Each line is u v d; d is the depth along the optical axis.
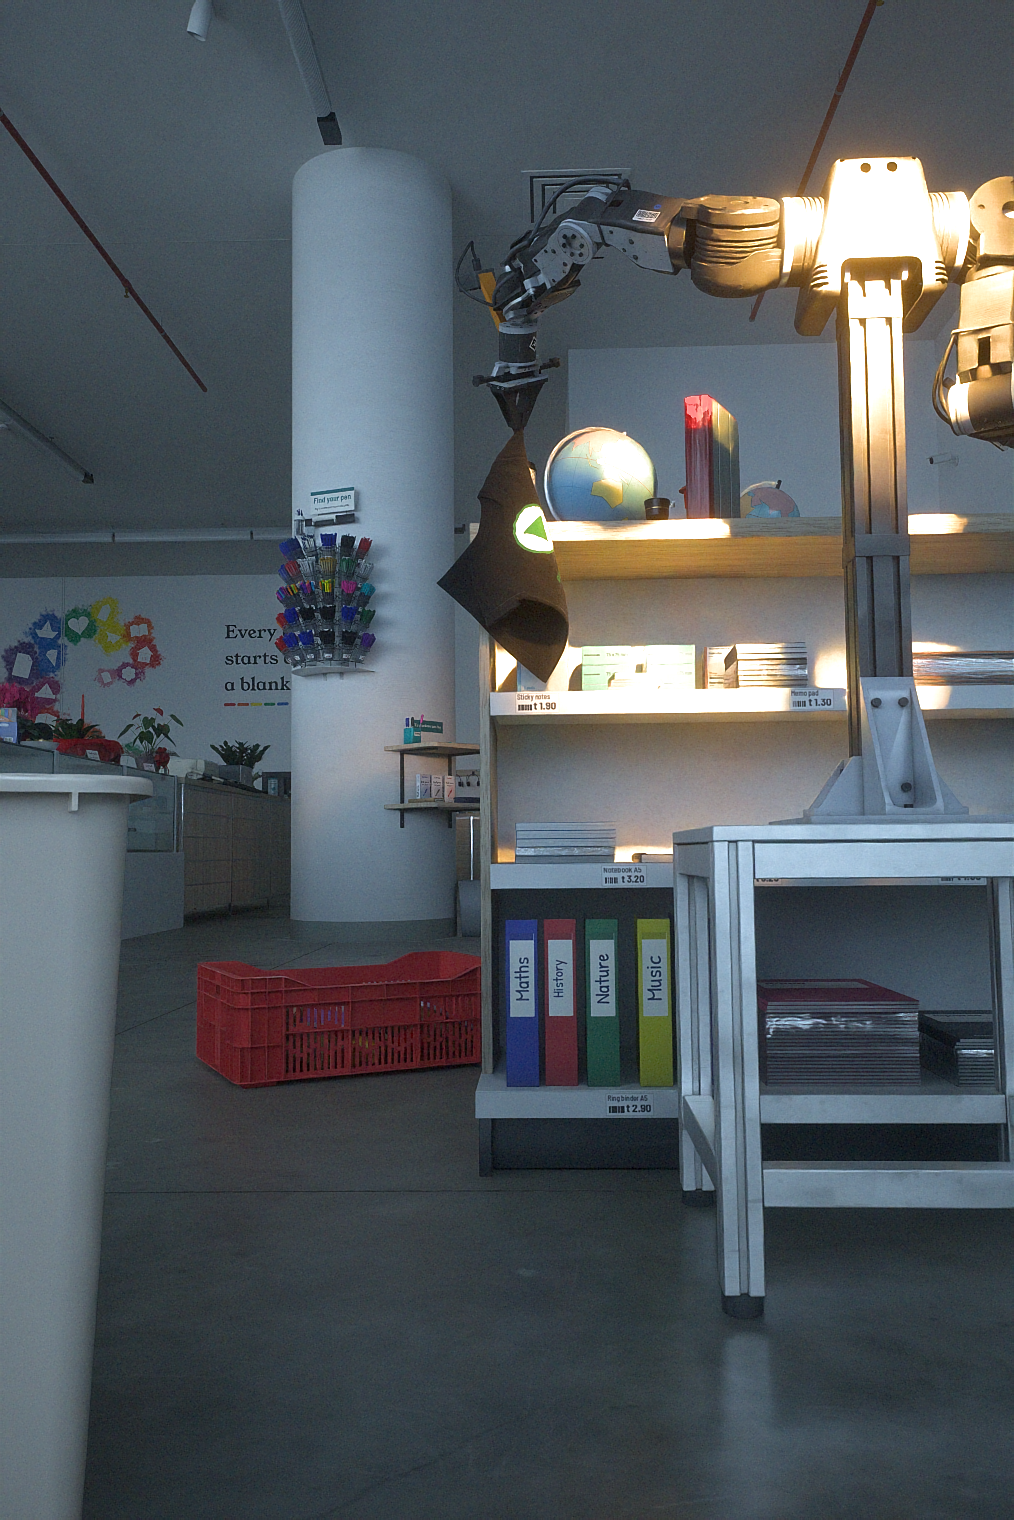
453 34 5.629
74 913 0.789
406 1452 0.919
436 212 6.687
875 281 1.421
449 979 2.520
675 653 2.000
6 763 5.779
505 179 6.823
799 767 2.085
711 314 8.551
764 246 1.423
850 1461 0.901
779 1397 1.005
